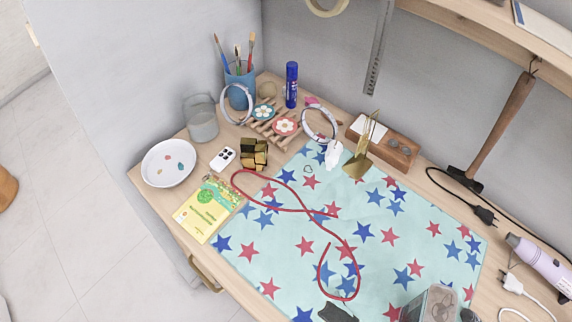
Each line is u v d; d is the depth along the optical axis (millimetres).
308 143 634
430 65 480
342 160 601
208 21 589
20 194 1462
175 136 656
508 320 367
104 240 1293
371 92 562
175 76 595
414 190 551
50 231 1307
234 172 578
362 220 510
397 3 439
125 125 547
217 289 505
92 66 427
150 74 540
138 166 599
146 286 1159
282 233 497
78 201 1440
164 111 618
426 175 575
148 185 566
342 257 466
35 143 1766
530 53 317
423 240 479
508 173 465
